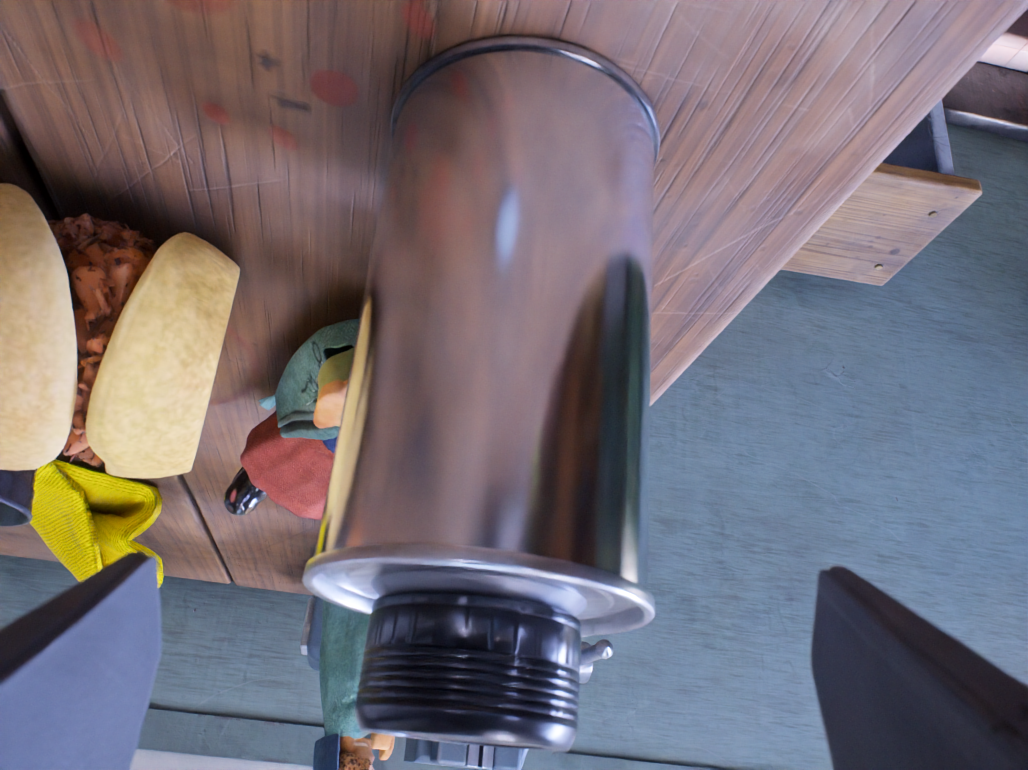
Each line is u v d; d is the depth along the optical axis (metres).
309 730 0.707
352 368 0.149
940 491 0.931
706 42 0.156
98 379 0.189
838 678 0.084
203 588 0.739
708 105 0.170
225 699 0.708
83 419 0.199
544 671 0.125
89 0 0.160
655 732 0.766
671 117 0.174
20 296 0.180
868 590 0.082
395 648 0.126
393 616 0.129
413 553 0.117
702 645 0.808
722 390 0.928
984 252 1.092
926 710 0.068
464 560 0.115
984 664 0.068
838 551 0.877
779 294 0.997
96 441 0.197
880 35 0.151
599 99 0.158
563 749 0.128
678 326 0.251
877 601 0.079
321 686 0.427
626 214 0.153
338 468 0.137
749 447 0.906
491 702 0.119
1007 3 0.143
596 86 0.158
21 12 0.164
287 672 0.725
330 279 0.245
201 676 0.711
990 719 0.061
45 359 0.183
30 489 0.325
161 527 0.552
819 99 0.166
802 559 0.865
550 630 0.128
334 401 0.208
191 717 0.694
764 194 0.193
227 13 0.160
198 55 0.170
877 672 0.076
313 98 0.178
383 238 0.155
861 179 0.186
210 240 0.232
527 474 0.123
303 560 0.601
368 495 0.127
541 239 0.140
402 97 0.172
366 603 0.159
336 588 0.152
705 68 0.161
